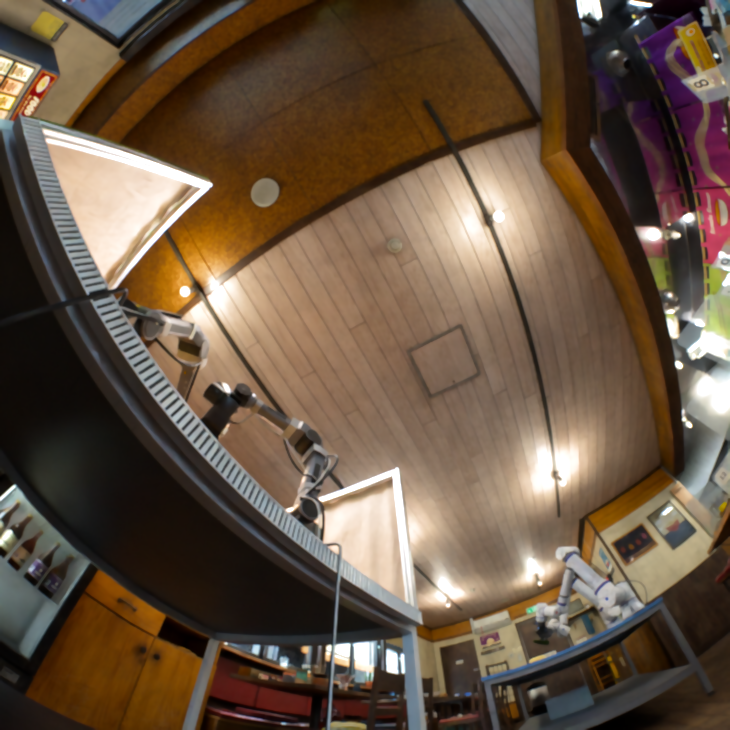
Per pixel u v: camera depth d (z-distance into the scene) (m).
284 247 1.766
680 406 1.956
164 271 1.789
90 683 0.369
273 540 0.421
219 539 0.461
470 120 1.394
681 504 2.142
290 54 1.169
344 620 0.635
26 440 0.393
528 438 2.419
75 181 0.377
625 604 1.102
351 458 2.475
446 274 1.845
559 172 1.407
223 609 0.660
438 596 3.818
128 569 0.615
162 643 0.812
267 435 2.380
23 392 0.333
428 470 2.543
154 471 0.389
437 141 1.473
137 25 0.610
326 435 2.372
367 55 1.196
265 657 1.591
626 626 0.829
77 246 0.241
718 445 2.045
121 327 0.291
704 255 1.374
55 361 0.305
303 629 0.693
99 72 0.734
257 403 0.841
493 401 2.247
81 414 0.347
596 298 1.873
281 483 2.621
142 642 0.727
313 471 0.765
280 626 0.692
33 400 0.340
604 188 1.250
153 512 0.442
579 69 0.901
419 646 3.842
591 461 2.603
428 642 4.230
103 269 0.831
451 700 2.023
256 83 1.257
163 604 0.724
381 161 1.541
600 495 2.894
